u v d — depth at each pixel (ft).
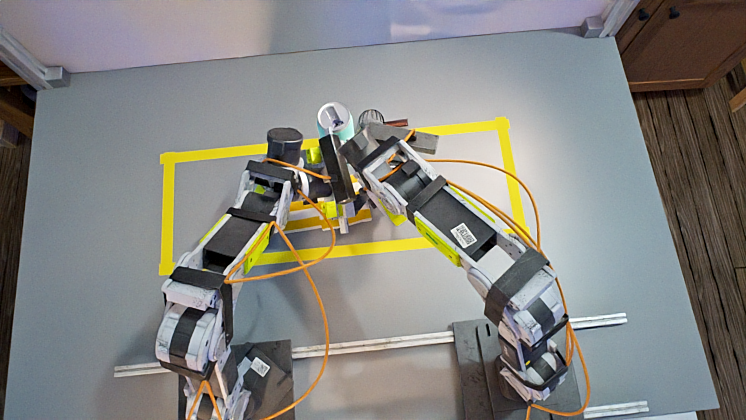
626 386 3.315
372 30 3.925
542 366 2.687
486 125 3.879
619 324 3.433
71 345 3.420
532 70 4.019
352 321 3.453
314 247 3.608
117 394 3.325
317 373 3.355
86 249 3.617
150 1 3.392
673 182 6.641
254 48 3.987
